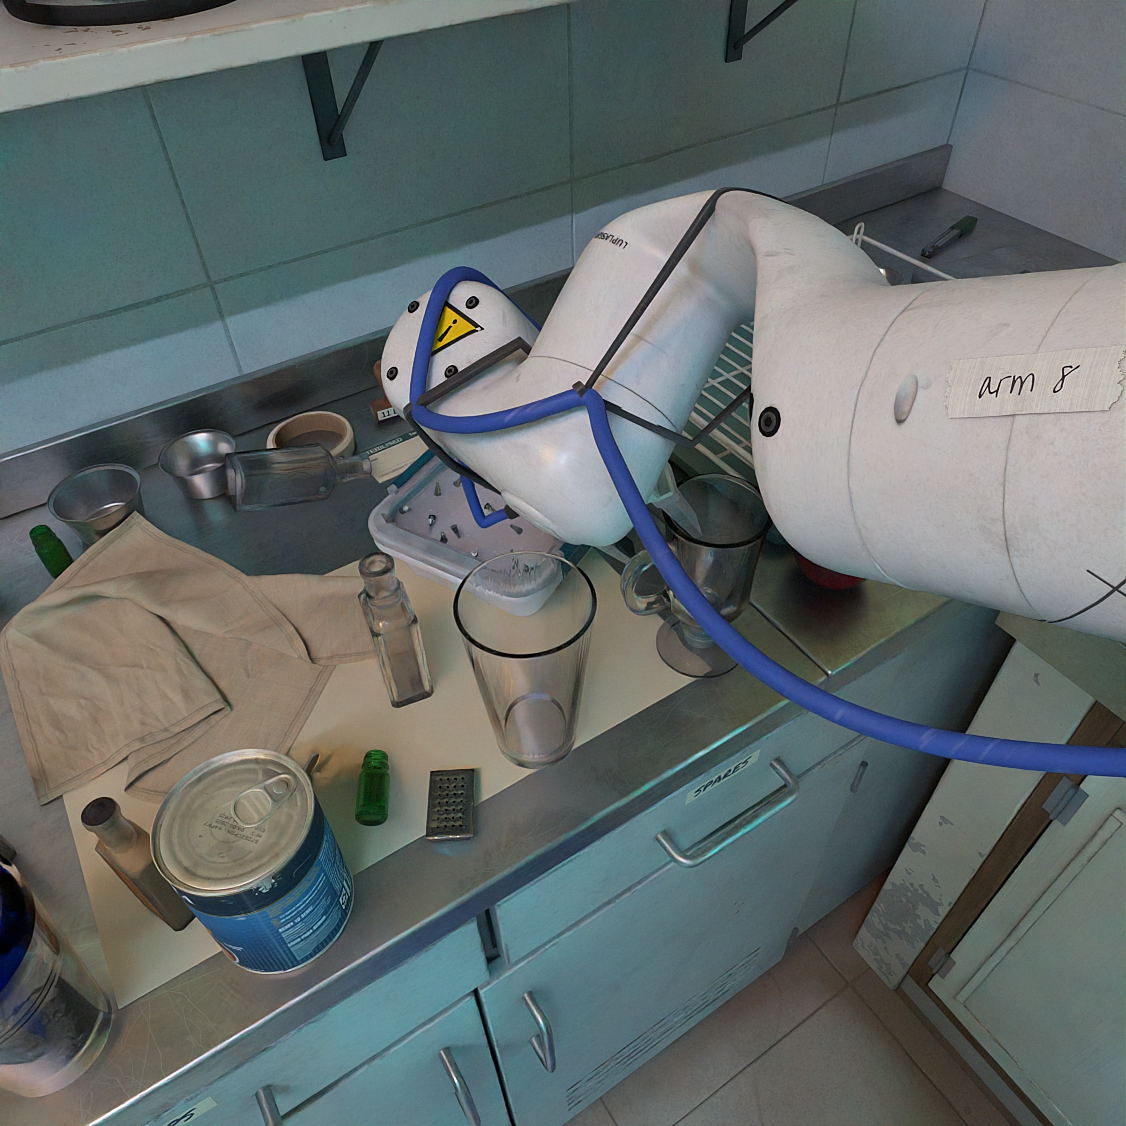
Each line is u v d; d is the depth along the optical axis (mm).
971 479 190
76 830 597
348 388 949
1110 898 863
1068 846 883
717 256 331
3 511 822
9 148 673
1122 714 703
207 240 793
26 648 712
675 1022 1117
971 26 1163
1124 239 1125
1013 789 917
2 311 737
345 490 845
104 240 747
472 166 892
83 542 801
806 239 272
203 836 473
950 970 1159
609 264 354
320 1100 635
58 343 776
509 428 352
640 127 974
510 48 840
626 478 304
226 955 534
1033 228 1204
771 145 1095
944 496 196
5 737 653
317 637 707
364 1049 623
